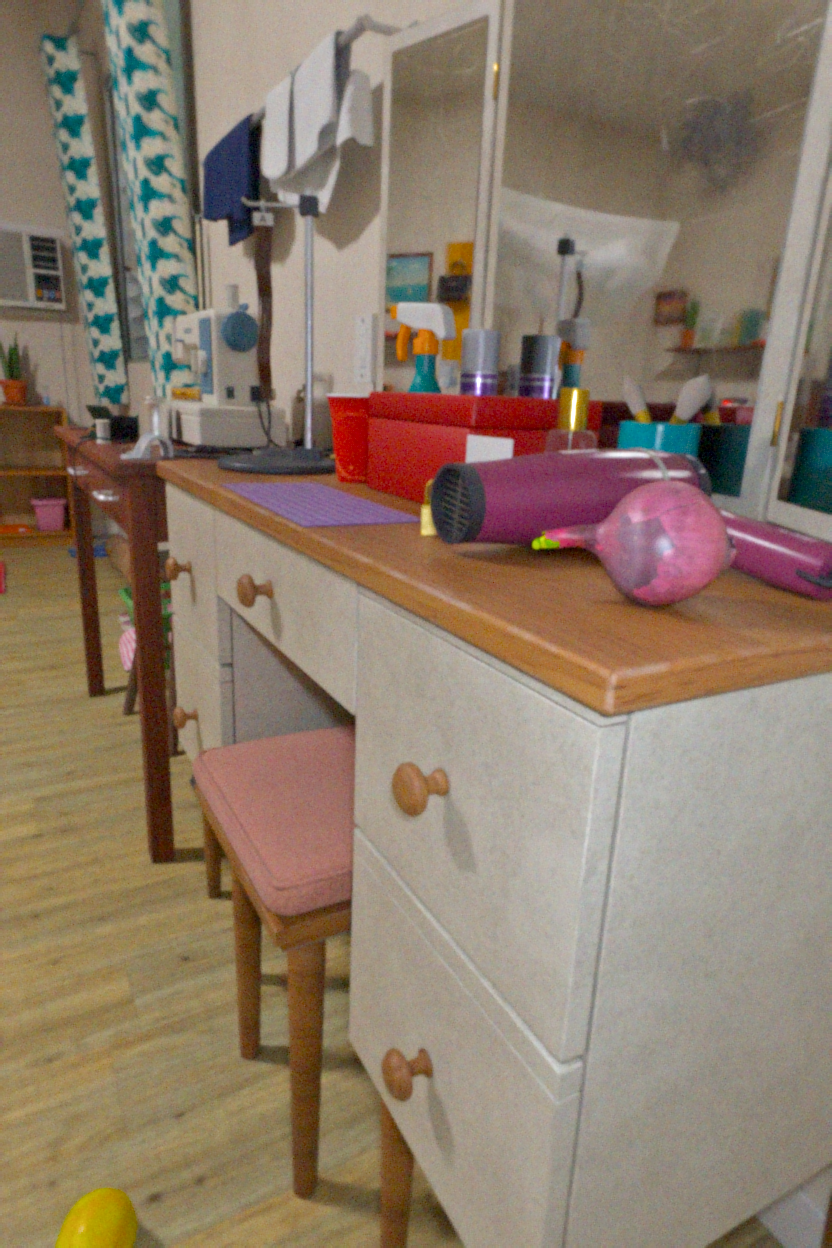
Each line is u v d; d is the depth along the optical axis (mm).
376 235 1452
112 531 4607
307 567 689
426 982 563
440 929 538
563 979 416
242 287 2165
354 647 616
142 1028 1105
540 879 425
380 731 589
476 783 473
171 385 2514
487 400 738
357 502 821
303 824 801
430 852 537
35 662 2492
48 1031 1095
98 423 1571
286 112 1467
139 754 1907
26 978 1189
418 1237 852
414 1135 610
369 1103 1004
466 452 750
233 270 2219
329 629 658
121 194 3679
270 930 733
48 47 3369
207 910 1354
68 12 3874
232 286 1574
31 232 3937
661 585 430
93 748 1929
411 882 568
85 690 2285
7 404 4062
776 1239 869
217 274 2358
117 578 3589
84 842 1538
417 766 495
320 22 1565
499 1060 484
